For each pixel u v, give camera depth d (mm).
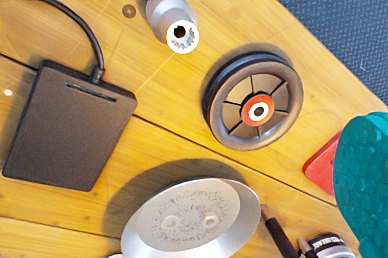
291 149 388
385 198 75
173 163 340
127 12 243
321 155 401
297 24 294
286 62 306
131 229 350
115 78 268
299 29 298
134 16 246
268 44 296
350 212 89
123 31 249
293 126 367
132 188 342
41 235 339
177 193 351
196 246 418
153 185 349
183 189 350
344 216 94
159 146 322
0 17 220
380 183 77
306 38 306
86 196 329
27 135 259
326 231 534
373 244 79
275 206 446
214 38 276
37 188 305
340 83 353
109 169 319
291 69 295
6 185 293
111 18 241
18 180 294
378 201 77
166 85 286
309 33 304
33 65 243
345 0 1318
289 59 313
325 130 389
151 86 282
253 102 303
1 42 228
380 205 76
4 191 296
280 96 315
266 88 303
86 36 243
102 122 273
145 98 287
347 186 92
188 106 306
